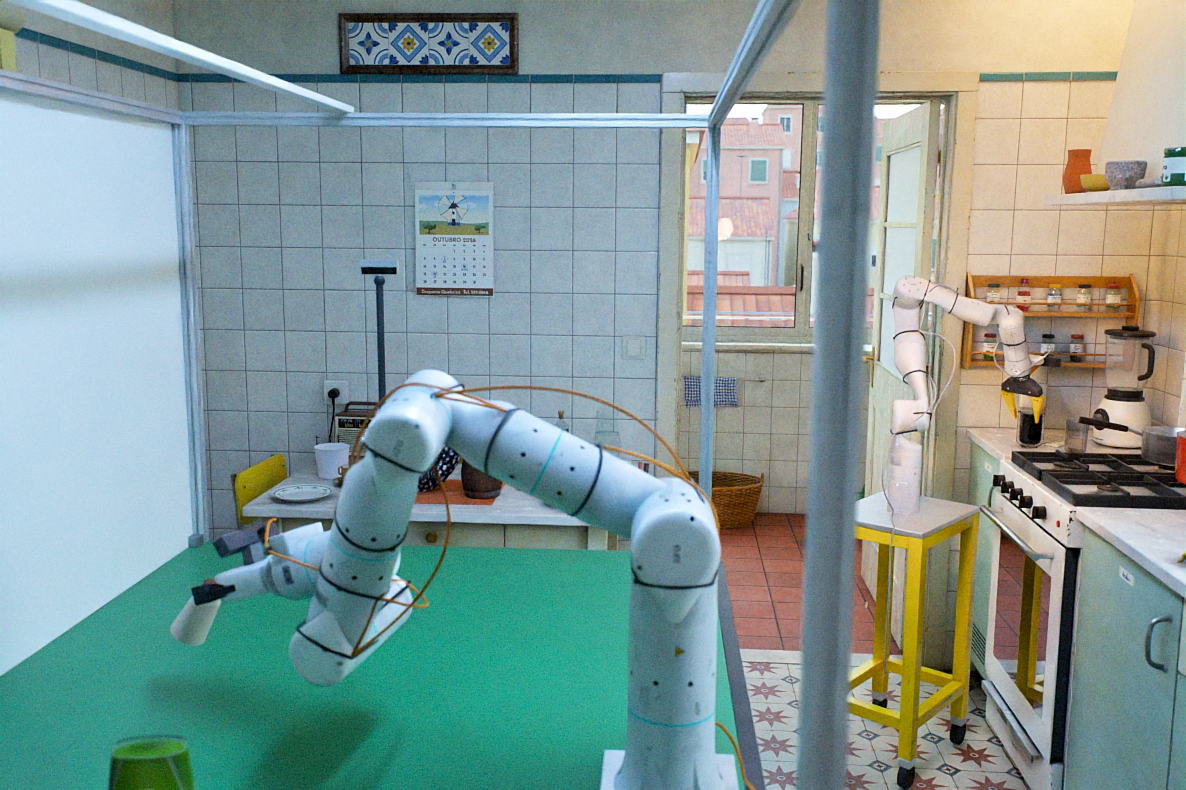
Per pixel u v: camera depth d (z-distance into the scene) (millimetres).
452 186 3838
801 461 6036
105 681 1943
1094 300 3732
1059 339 3760
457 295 3882
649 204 3795
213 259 3945
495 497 3354
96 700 1867
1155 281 3707
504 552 2705
